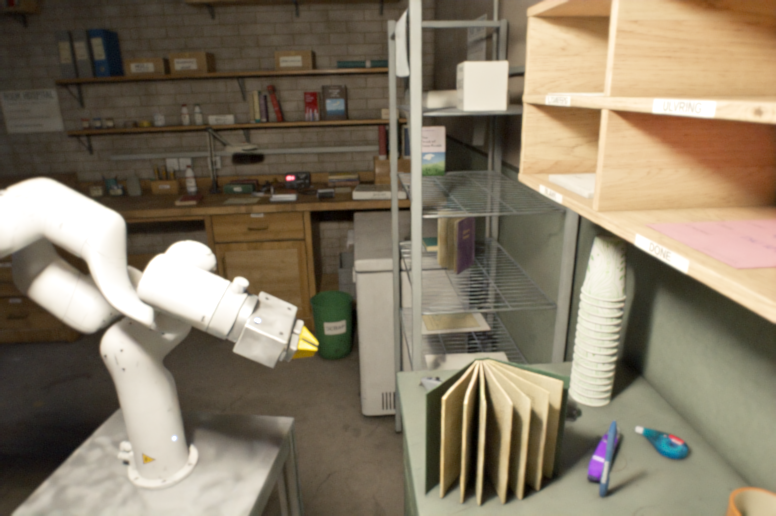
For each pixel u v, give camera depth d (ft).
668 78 1.887
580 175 2.706
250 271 10.499
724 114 1.285
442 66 10.669
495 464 2.473
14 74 11.080
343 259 12.208
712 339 2.734
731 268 1.379
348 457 7.219
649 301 3.346
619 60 1.855
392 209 6.567
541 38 2.714
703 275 1.399
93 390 8.972
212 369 9.620
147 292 2.079
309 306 10.849
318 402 8.531
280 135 11.919
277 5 11.011
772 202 2.079
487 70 4.104
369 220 9.241
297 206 10.000
